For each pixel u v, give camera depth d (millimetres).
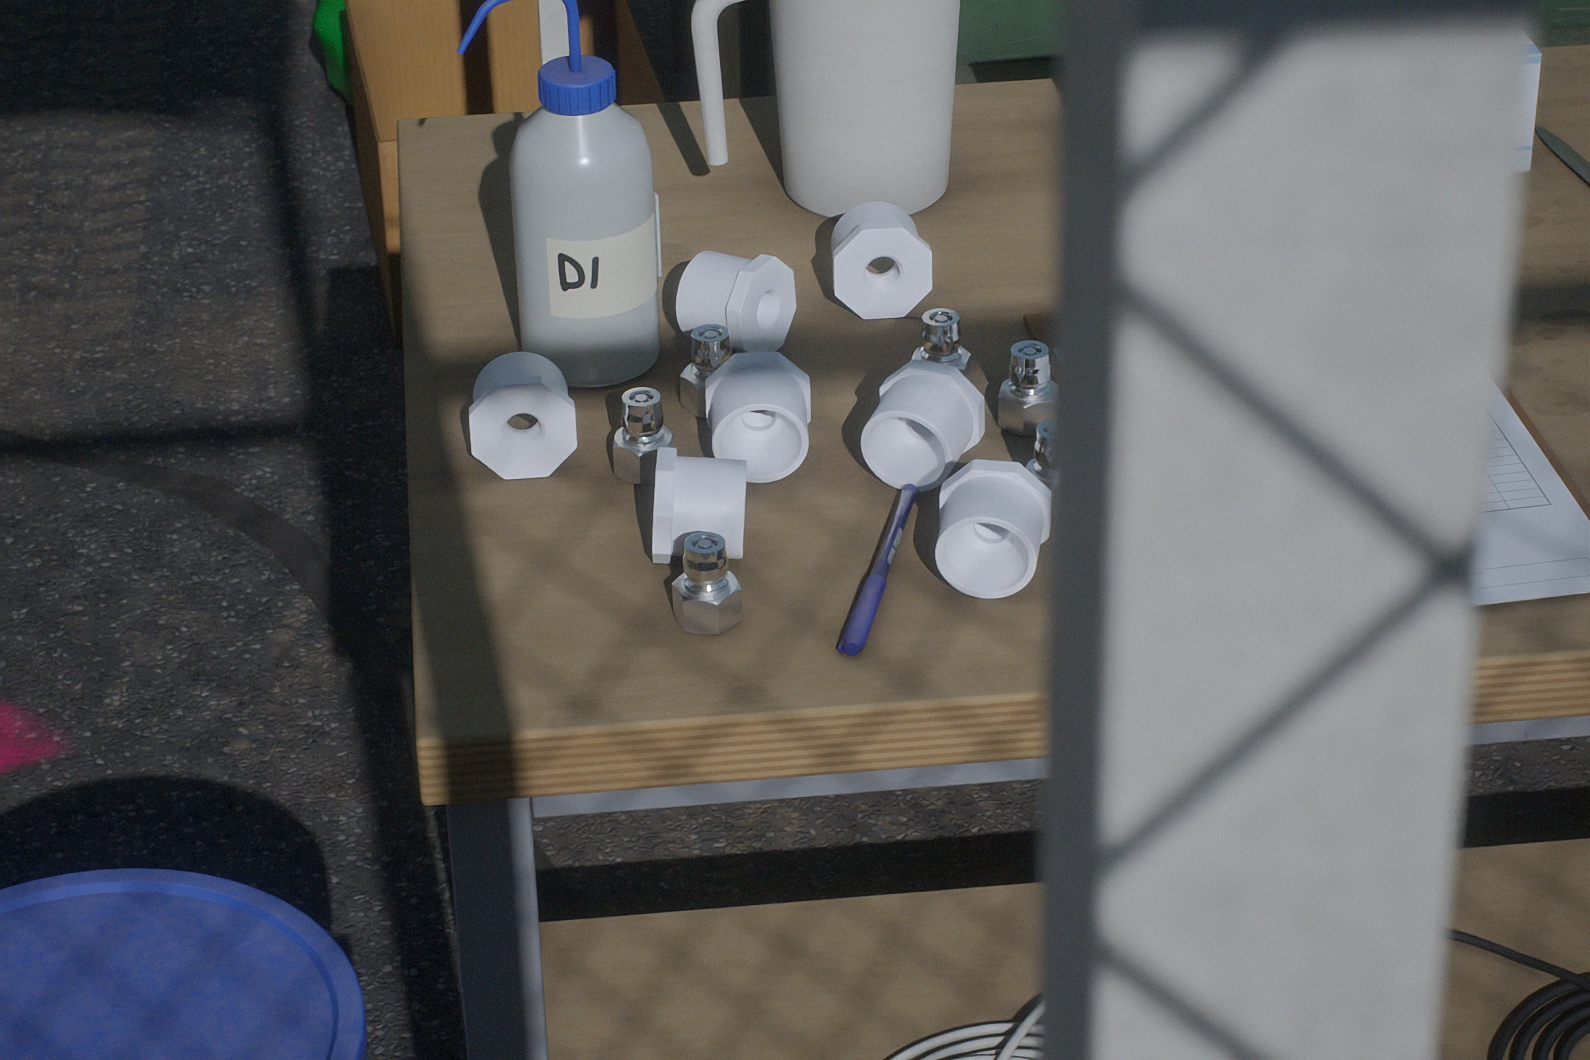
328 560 3180
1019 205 2075
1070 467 358
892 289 1956
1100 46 324
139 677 3032
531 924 1754
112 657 3058
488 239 2052
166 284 3618
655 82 3494
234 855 2822
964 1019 2377
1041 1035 408
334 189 3788
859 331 1954
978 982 2409
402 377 3450
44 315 3568
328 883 2790
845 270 1948
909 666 1683
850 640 1685
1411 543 340
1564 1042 2338
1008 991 2400
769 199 2087
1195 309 324
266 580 3154
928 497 1809
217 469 3314
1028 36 2445
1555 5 2474
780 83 2045
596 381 1900
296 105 3961
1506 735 1761
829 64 2005
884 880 2779
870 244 1942
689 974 2422
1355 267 323
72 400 3426
